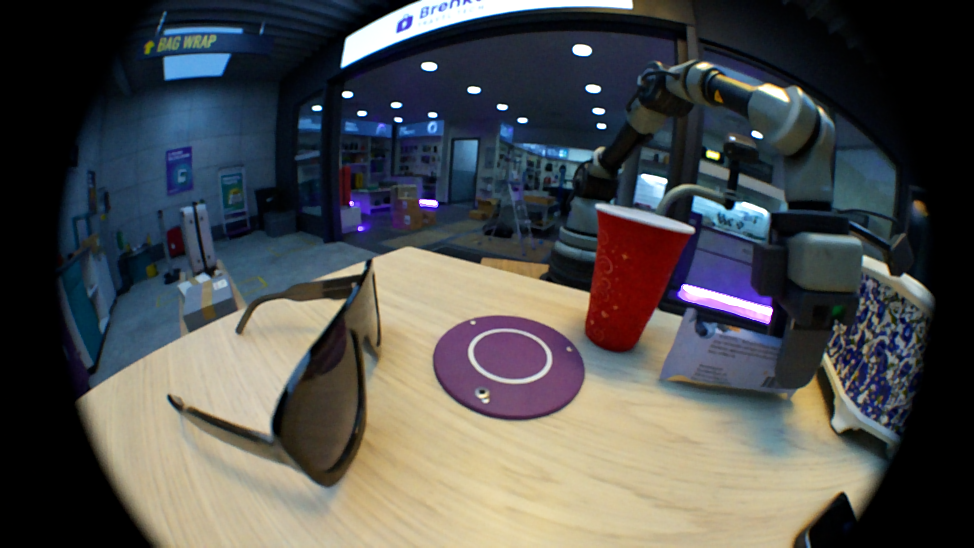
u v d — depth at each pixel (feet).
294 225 12.407
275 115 11.600
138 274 4.069
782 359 0.318
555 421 0.416
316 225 11.770
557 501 0.269
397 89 12.710
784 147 0.277
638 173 13.628
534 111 17.071
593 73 8.668
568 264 1.617
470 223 17.415
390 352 0.553
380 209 20.965
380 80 10.850
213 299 1.777
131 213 3.827
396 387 0.458
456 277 0.996
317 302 0.702
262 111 10.572
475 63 9.230
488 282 0.979
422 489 0.274
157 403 0.165
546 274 1.994
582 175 1.501
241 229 11.205
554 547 0.200
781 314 0.383
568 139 21.946
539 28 4.956
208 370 0.327
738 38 2.543
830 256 0.192
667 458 0.314
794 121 0.216
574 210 1.597
